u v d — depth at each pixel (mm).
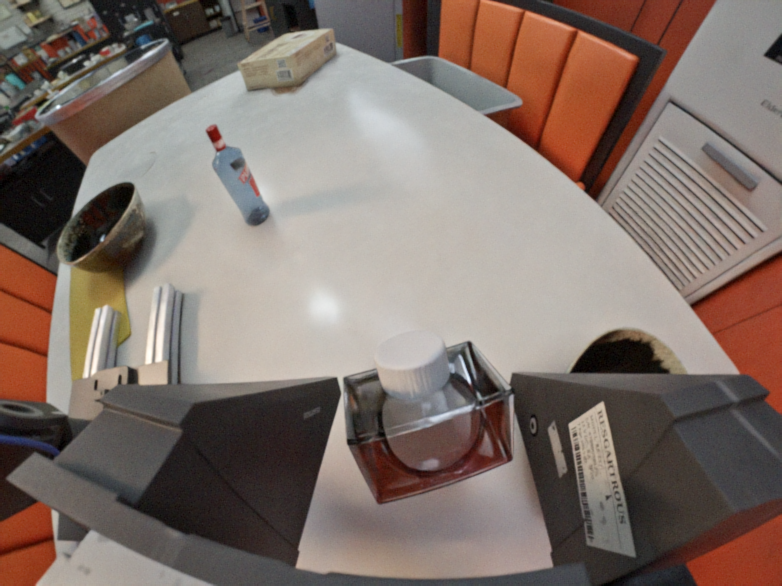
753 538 126
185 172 458
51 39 2793
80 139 597
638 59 451
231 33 3780
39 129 915
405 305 314
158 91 691
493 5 654
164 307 286
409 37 1586
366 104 517
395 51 1325
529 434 92
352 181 405
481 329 299
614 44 481
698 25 450
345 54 693
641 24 573
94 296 333
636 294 310
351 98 534
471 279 326
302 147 454
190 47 4006
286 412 74
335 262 342
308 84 591
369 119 486
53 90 1659
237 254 354
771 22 238
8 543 264
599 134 666
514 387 114
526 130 898
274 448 65
